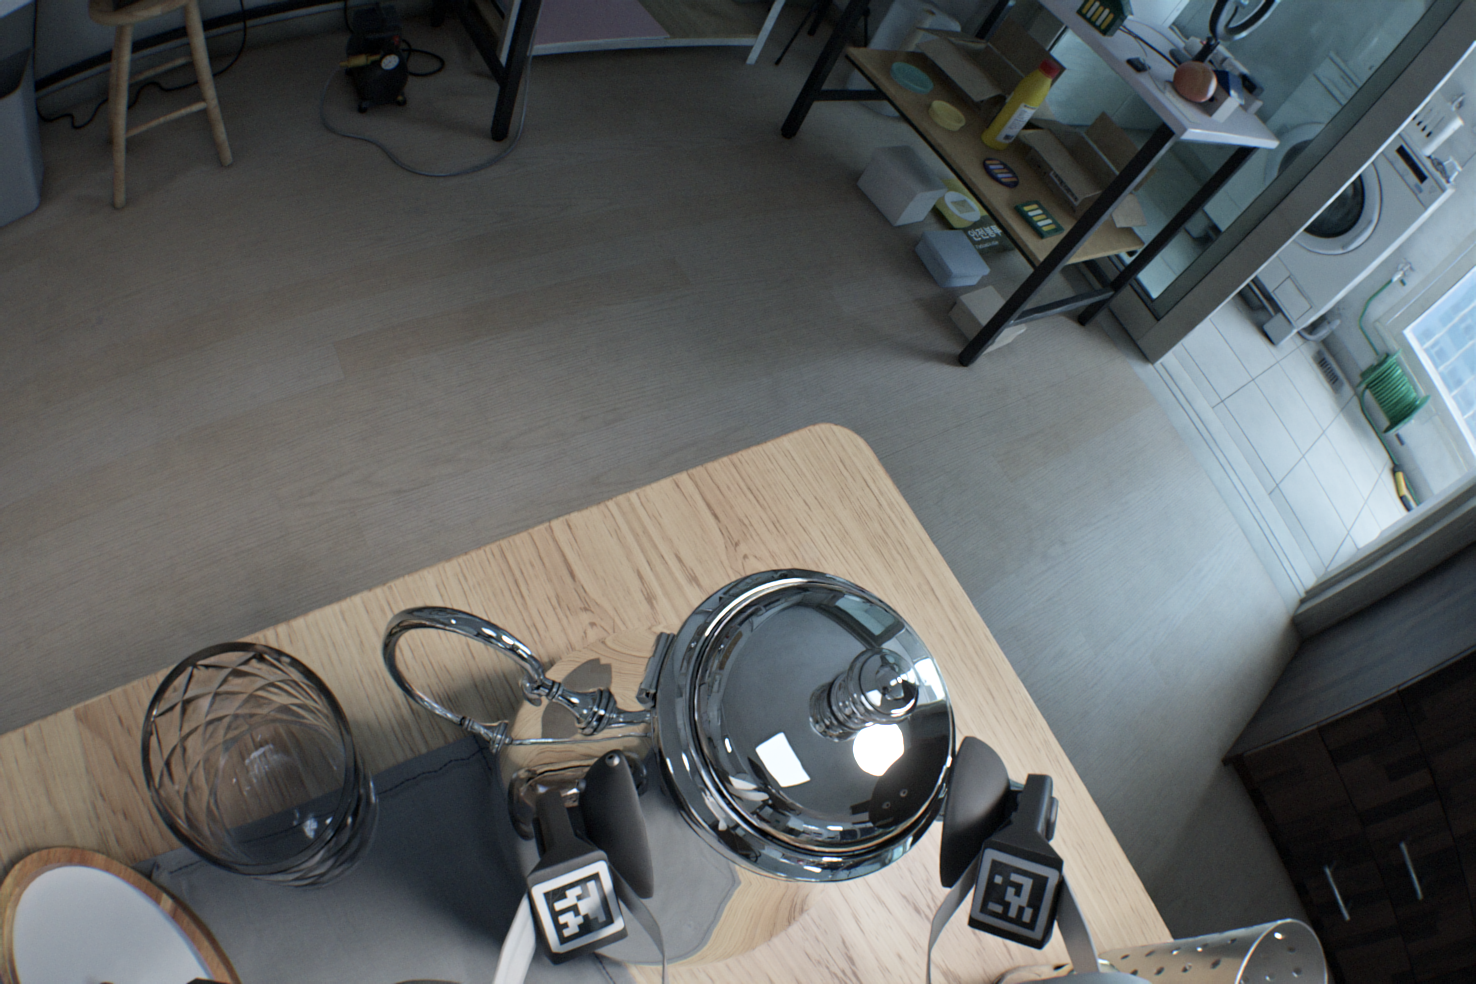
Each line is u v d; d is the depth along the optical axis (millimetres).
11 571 787
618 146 1675
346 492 1092
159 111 1260
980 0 1929
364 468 1121
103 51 1132
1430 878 1028
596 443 1296
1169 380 2053
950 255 1813
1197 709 1511
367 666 343
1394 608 1427
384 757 326
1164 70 1261
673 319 1483
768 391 1482
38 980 172
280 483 1055
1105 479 1733
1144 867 1275
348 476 1105
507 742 288
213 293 1142
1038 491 1626
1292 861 1377
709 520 452
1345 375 2749
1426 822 1041
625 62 1853
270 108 1376
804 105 1822
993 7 1913
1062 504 1636
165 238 1145
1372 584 1576
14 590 779
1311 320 2448
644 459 1315
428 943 290
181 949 227
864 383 1584
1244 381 2266
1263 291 2702
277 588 984
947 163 1622
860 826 182
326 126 1407
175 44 1280
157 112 1257
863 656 183
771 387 1490
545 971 304
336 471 1101
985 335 1643
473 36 1503
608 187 1597
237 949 250
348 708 330
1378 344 2585
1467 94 1838
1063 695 1397
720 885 213
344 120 1433
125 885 228
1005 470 1618
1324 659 1527
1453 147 1996
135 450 970
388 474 1133
